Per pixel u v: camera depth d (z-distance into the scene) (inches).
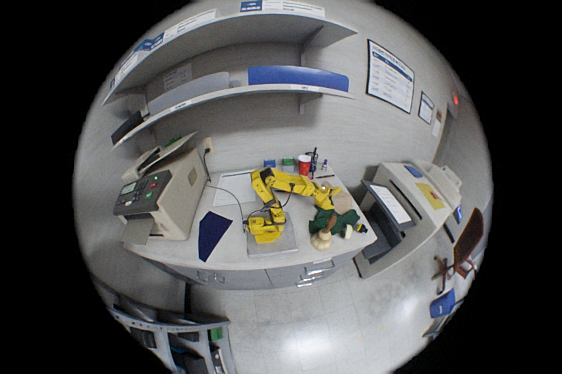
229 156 29.28
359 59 15.20
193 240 16.73
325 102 23.49
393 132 29.10
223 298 34.44
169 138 22.10
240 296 36.06
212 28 4.65
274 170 12.39
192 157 21.18
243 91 11.50
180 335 9.06
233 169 31.86
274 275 20.88
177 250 14.91
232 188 26.09
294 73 11.21
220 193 24.90
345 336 21.68
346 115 25.76
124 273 8.62
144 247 13.44
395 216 17.99
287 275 22.26
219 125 23.82
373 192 22.54
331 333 24.00
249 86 11.22
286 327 27.65
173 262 13.41
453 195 13.63
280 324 28.59
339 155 33.48
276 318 30.41
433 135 28.75
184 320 14.35
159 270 22.50
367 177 40.86
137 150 19.30
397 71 14.48
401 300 25.39
